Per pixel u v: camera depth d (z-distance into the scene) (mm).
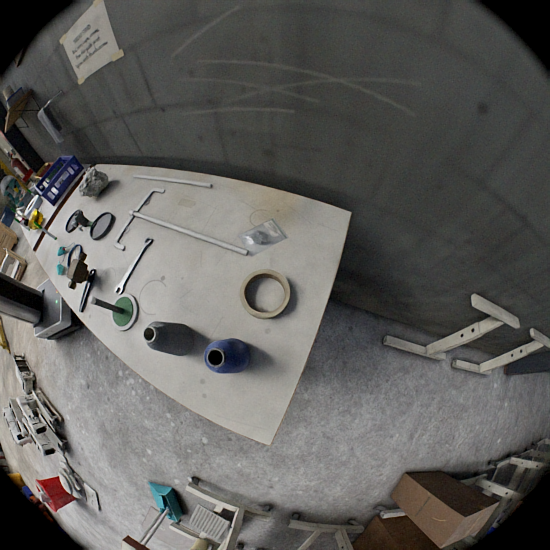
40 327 813
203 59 229
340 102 260
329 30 143
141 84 285
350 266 766
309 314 373
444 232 401
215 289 394
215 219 462
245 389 320
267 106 314
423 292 695
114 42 145
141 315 371
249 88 283
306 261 415
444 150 239
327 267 409
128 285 399
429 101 180
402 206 408
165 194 506
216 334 360
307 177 460
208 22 149
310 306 379
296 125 338
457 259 449
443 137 219
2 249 1201
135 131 453
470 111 148
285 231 444
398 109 223
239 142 425
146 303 382
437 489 406
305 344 351
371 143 309
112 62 202
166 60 226
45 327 819
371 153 329
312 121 317
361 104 247
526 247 248
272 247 429
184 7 110
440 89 151
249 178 537
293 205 474
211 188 504
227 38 184
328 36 153
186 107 352
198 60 231
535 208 168
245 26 159
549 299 264
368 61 171
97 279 405
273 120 343
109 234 461
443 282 574
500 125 125
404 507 440
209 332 361
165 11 109
